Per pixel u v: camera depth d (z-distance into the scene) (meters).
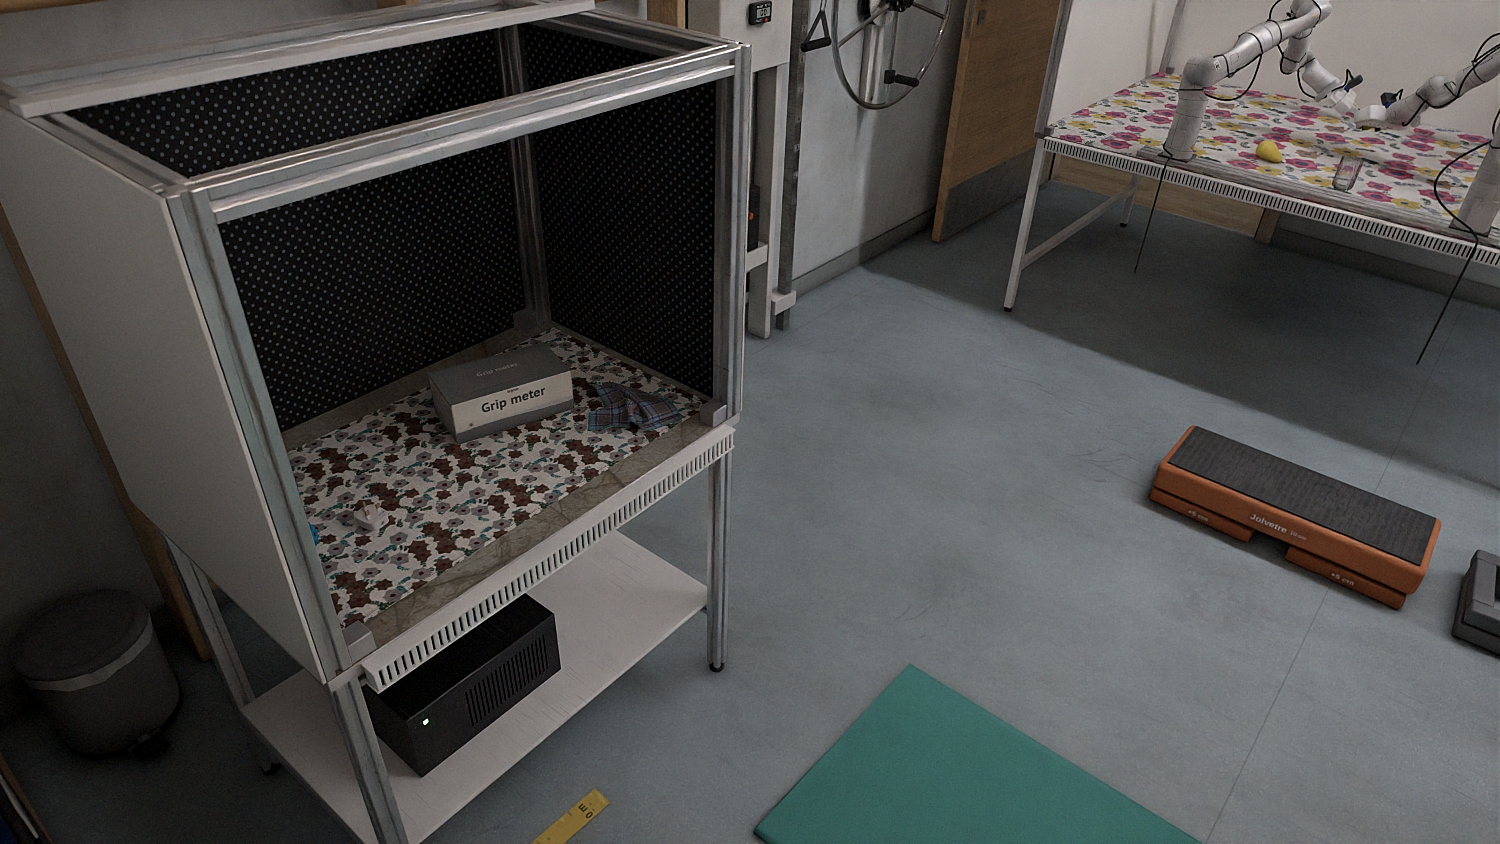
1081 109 3.782
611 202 1.873
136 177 0.950
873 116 3.900
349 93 1.639
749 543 2.697
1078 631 2.456
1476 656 2.426
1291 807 2.047
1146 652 2.404
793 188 3.407
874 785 2.049
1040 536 2.762
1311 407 3.393
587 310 2.077
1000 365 3.566
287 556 1.176
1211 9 4.110
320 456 1.728
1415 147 3.523
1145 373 3.553
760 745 2.137
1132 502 2.908
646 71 1.344
